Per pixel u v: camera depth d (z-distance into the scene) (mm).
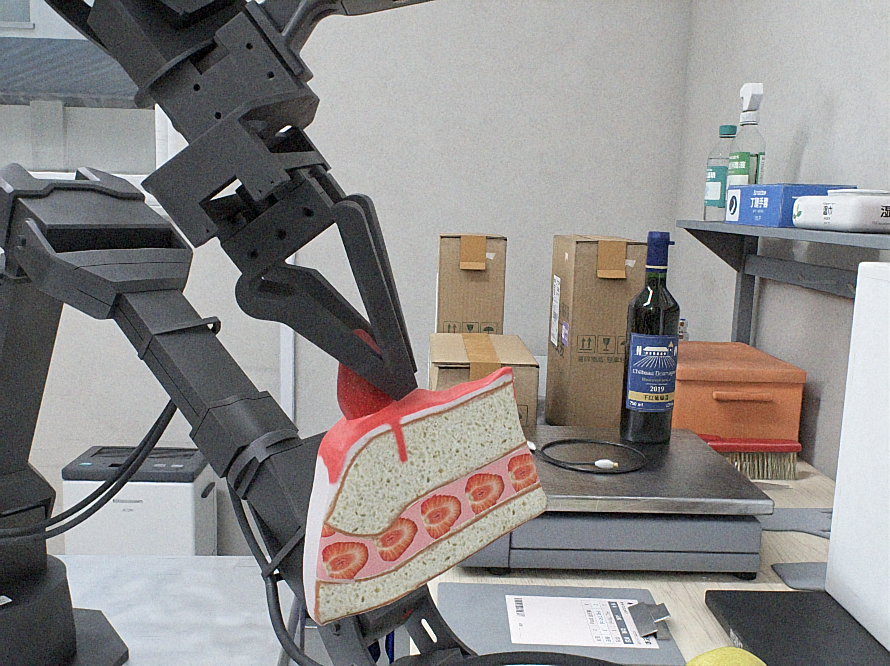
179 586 885
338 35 2285
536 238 2380
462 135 2332
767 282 1740
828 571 950
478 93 2316
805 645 839
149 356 502
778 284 1686
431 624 452
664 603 958
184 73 303
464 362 1308
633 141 2345
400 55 2296
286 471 454
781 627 873
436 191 2354
